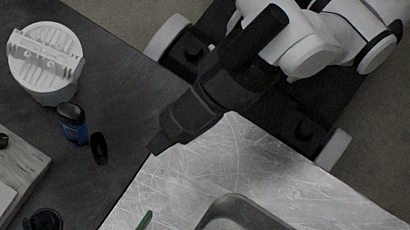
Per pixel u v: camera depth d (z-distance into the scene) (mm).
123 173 1701
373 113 2663
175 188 1694
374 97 2676
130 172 1702
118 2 2756
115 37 1772
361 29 1382
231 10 2567
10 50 1601
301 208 1683
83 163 1706
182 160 1708
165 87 1745
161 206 1685
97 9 2750
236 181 1697
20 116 1730
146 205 1685
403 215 2582
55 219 1665
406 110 2666
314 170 1702
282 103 2472
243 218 1863
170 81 1748
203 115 1253
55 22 1619
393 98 2675
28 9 1788
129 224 1676
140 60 1760
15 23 1780
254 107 2470
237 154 1711
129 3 2755
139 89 1744
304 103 2495
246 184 1695
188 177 1699
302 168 1703
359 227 1673
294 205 1685
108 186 1695
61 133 1722
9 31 1776
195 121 1261
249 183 1696
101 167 1704
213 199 1688
